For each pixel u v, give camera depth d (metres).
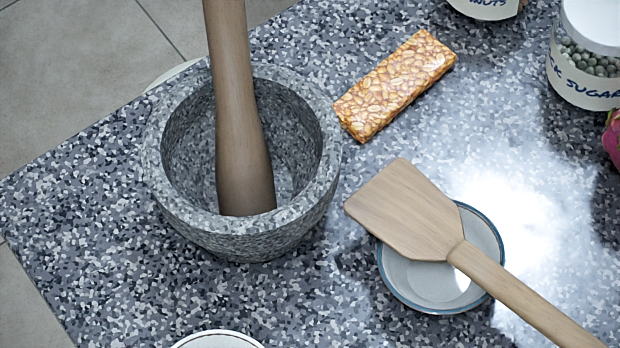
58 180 1.114
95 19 2.215
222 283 1.060
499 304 1.041
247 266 1.067
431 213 1.029
